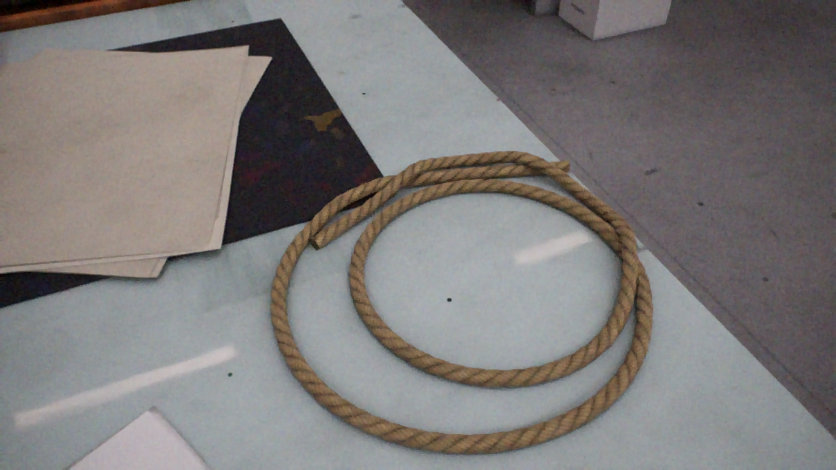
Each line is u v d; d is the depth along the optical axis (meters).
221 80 0.658
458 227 0.504
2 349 0.421
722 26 2.768
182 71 0.673
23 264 0.468
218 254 0.485
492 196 0.531
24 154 0.566
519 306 0.444
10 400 0.393
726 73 2.472
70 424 0.380
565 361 0.397
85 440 0.373
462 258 0.479
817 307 1.610
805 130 2.183
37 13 0.774
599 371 0.404
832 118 2.235
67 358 0.416
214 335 0.428
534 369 0.393
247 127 0.603
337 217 0.514
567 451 0.365
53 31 0.766
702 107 2.296
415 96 0.649
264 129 0.601
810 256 1.742
